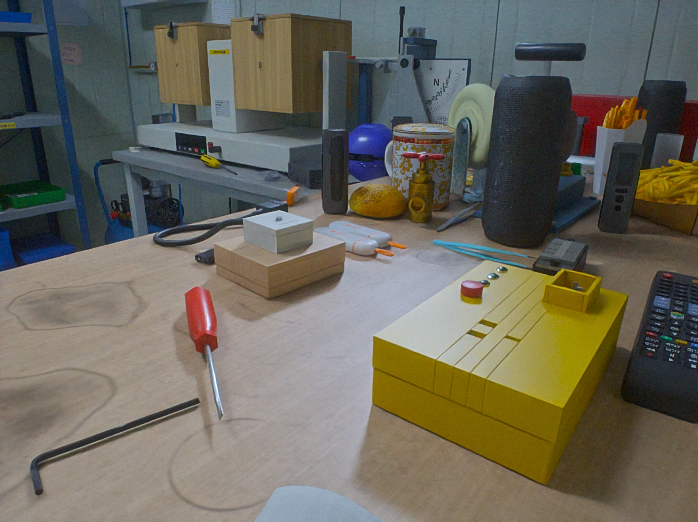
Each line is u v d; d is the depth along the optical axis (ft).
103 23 8.088
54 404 0.911
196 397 0.943
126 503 0.705
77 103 8.094
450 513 0.701
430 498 0.726
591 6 3.901
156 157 5.425
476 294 1.027
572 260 1.416
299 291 1.404
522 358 0.815
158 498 0.716
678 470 0.778
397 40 5.098
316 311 1.290
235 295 1.372
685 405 0.883
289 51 4.355
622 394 0.947
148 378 0.997
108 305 1.300
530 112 1.603
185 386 0.975
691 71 3.596
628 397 0.939
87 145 8.384
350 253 1.701
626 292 1.430
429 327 0.910
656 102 2.825
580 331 0.903
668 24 3.607
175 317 1.245
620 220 1.945
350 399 0.946
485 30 4.494
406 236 1.886
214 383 0.924
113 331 1.172
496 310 0.979
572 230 1.996
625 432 0.864
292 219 1.475
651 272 1.580
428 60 4.176
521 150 1.650
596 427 0.876
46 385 0.965
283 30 4.334
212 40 5.087
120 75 8.519
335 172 2.054
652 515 0.696
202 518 0.685
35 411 0.888
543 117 1.600
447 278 1.509
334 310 1.297
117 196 9.013
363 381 1.002
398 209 2.078
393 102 4.324
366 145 3.718
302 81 4.528
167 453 0.802
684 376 0.913
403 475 0.768
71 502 0.703
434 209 2.230
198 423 0.873
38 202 6.859
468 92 2.344
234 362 1.059
